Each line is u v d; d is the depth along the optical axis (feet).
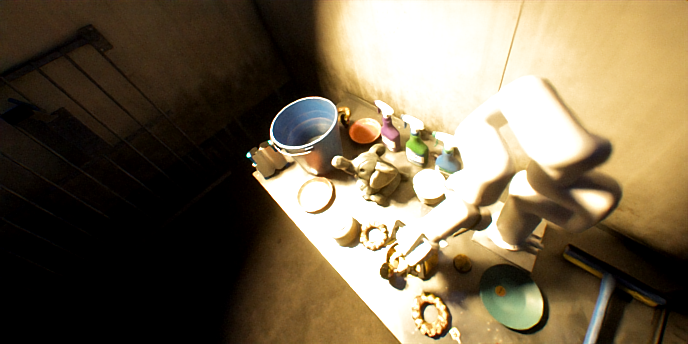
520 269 2.431
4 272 4.147
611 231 2.466
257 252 5.824
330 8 3.497
